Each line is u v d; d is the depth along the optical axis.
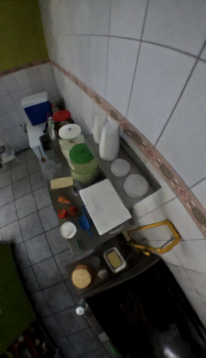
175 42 0.170
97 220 0.815
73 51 0.591
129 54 0.293
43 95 1.331
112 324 0.584
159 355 0.434
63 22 0.480
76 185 1.180
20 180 2.063
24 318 0.854
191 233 0.406
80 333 1.022
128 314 0.624
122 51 0.306
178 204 0.425
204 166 0.271
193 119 0.244
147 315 0.618
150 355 0.440
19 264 1.405
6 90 1.343
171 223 0.502
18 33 0.815
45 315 1.101
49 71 1.468
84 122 1.086
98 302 0.663
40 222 1.744
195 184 0.322
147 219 0.740
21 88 1.456
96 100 0.661
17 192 1.946
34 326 0.917
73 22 0.406
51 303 1.201
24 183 2.040
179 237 0.469
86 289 0.754
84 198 0.885
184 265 0.522
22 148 2.400
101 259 0.874
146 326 0.573
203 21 0.099
